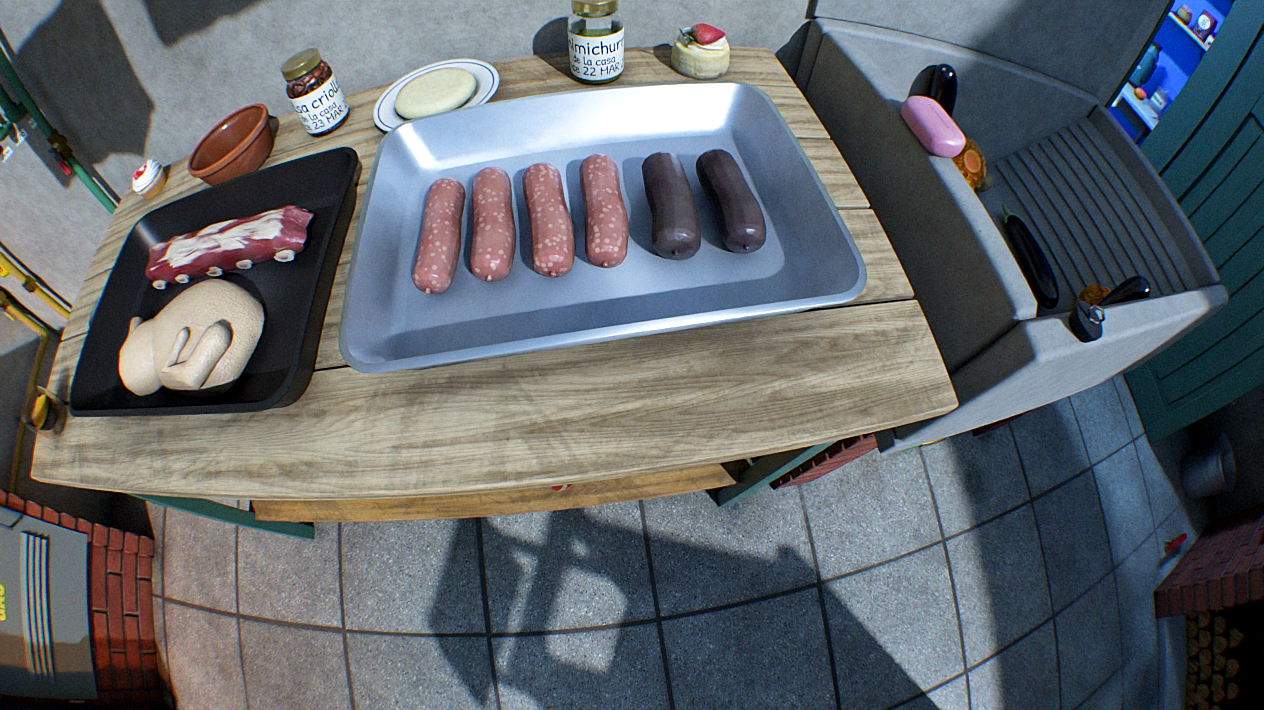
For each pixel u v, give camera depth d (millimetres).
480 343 360
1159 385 1043
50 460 266
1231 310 661
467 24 515
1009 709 751
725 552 1016
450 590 955
